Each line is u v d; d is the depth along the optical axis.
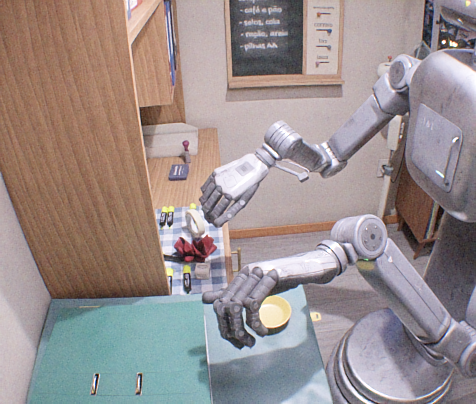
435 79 0.911
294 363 0.738
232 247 2.579
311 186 2.480
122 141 0.710
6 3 0.543
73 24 0.584
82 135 0.696
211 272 1.305
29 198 0.758
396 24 1.941
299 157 1.194
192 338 0.745
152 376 0.656
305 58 2.017
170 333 0.760
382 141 2.341
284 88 2.121
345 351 1.586
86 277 0.886
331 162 1.409
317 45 1.988
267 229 2.622
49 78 0.630
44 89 0.639
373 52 2.029
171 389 0.628
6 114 0.655
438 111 0.921
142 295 0.928
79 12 0.574
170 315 0.809
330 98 2.169
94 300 0.886
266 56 2.007
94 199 0.772
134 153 0.726
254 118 2.206
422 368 1.455
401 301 0.708
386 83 1.169
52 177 0.737
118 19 0.590
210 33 1.926
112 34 0.602
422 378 1.415
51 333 0.753
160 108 2.087
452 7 0.798
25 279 0.792
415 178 1.097
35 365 0.726
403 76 1.087
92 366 0.674
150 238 0.836
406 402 1.346
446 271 1.318
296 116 2.216
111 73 0.639
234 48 1.972
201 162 1.890
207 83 2.074
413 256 2.415
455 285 1.275
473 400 1.528
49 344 0.722
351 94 2.162
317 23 1.921
